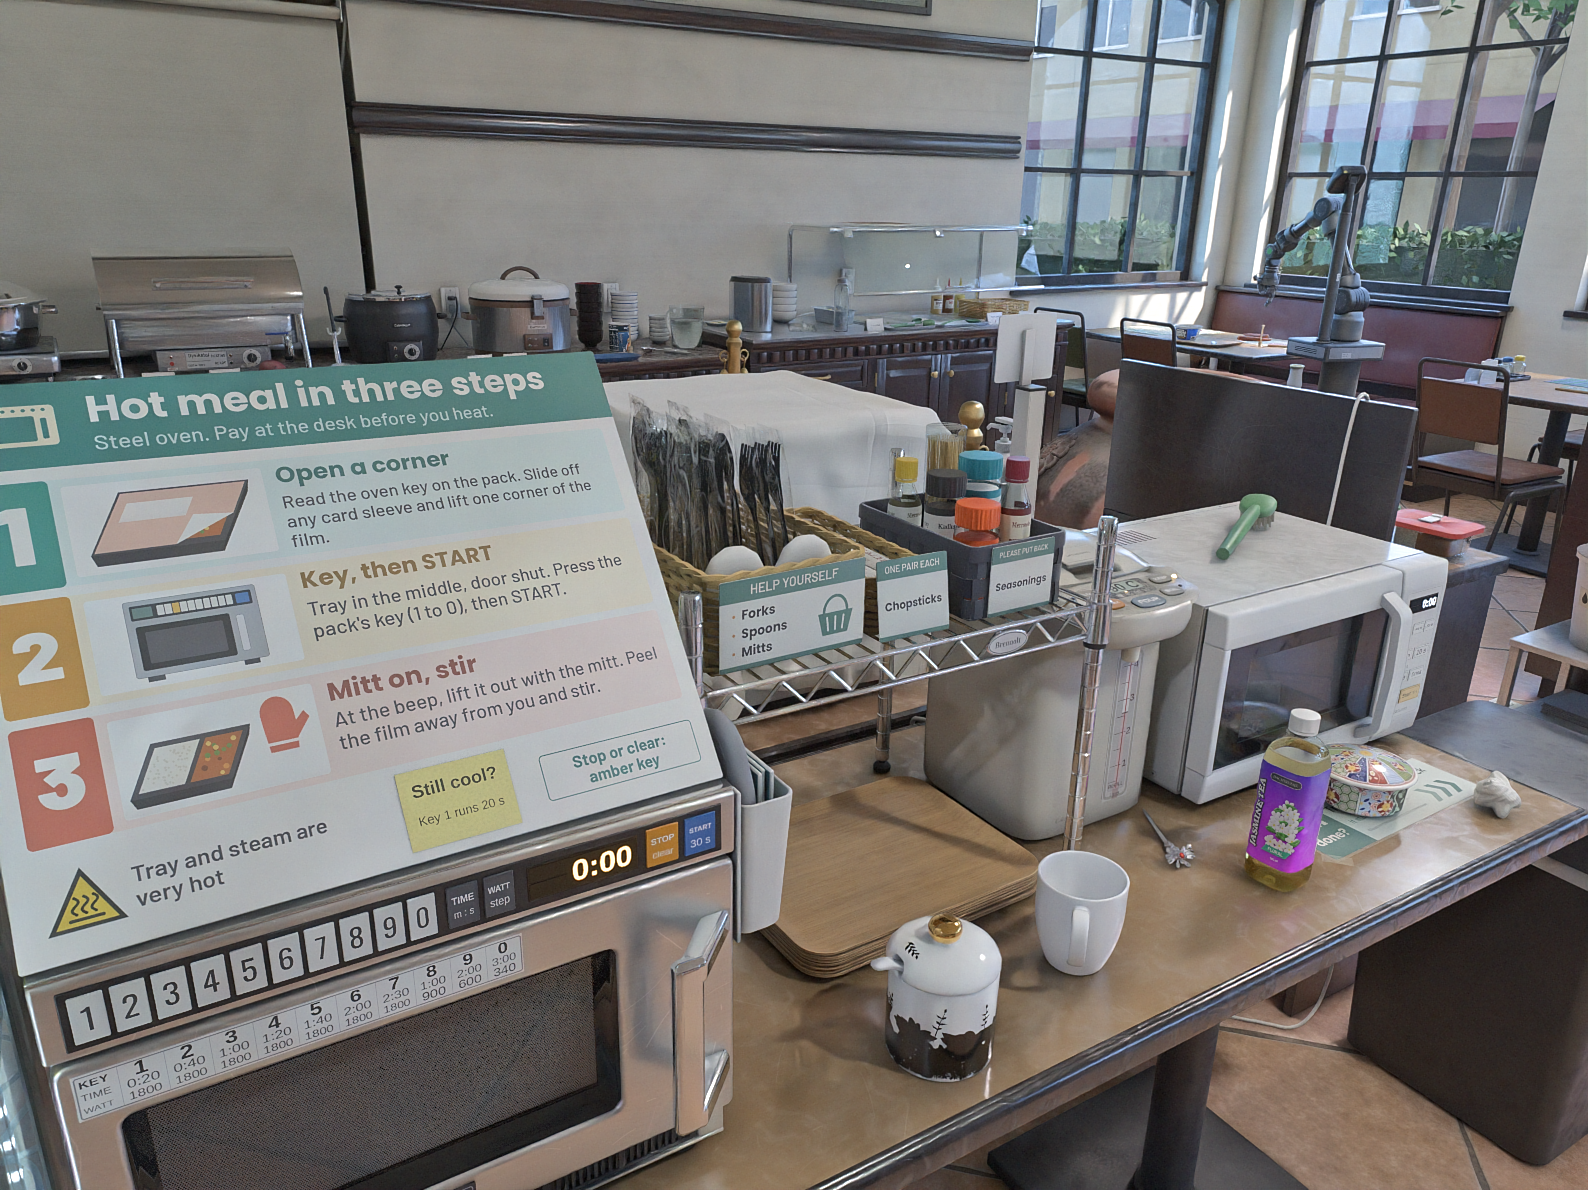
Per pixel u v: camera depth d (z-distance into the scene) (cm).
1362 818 144.9
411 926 70.7
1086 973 114.3
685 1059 79.8
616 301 483.8
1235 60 657.9
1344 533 168.7
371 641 74.3
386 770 72.1
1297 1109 195.2
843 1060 103.2
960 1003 97.9
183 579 70.6
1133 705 138.2
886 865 127.6
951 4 550.3
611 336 468.7
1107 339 625.4
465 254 466.5
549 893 75.4
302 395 77.8
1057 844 137.8
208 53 400.6
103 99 389.2
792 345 480.0
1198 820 143.7
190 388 74.6
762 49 507.2
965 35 552.5
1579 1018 173.4
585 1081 85.3
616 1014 82.0
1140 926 122.8
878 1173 92.1
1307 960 119.3
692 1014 78.9
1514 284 567.7
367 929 69.2
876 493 166.4
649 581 84.7
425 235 456.4
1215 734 140.4
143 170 400.6
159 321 375.6
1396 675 151.5
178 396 74.1
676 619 98.5
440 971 72.8
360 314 408.5
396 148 441.8
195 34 397.1
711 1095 83.6
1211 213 684.5
